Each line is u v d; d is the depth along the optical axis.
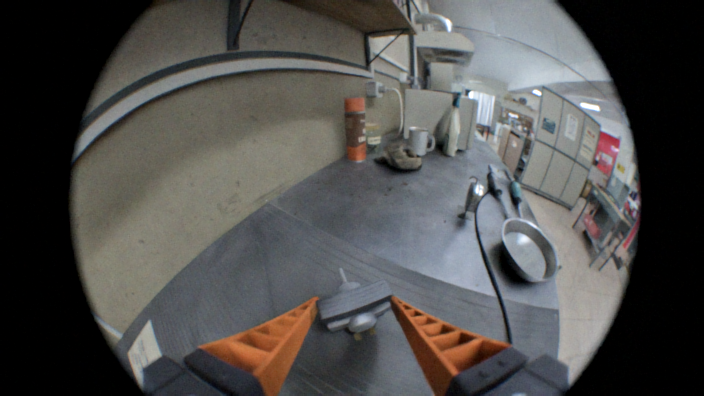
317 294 0.184
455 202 0.327
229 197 0.280
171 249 0.169
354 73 0.464
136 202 0.097
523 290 0.133
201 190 0.220
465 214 0.290
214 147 0.222
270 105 0.294
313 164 0.481
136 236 0.096
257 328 0.060
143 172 0.103
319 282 0.199
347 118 0.452
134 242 0.091
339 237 0.267
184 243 0.197
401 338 0.132
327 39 0.325
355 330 0.107
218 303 0.152
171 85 0.092
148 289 0.103
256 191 0.338
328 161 0.538
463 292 0.165
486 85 5.251
